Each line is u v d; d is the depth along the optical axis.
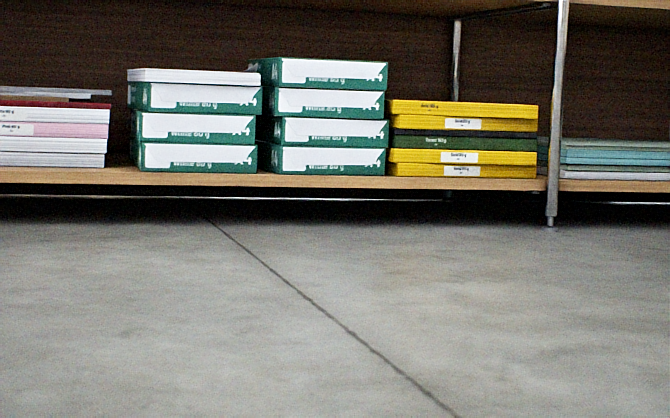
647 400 0.966
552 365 1.080
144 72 1.998
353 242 1.912
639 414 0.921
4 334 1.121
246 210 2.349
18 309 1.246
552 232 2.169
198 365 1.027
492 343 1.167
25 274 1.472
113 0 2.478
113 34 2.485
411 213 2.417
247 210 2.350
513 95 2.756
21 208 2.225
